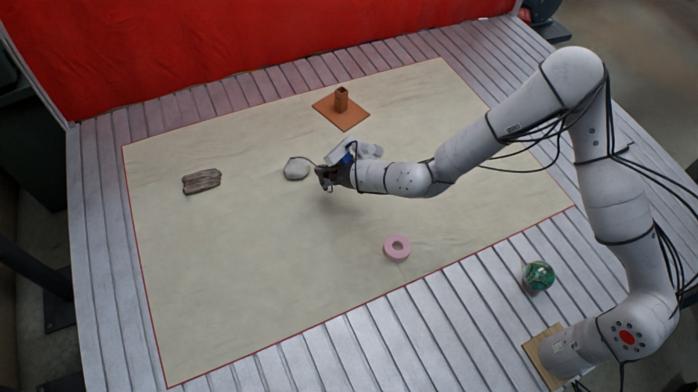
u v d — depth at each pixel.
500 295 0.883
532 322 0.849
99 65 1.026
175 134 1.110
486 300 0.875
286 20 1.185
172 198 0.986
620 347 0.564
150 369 0.753
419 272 0.905
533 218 1.007
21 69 0.886
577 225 1.002
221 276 0.875
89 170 1.024
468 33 1.497
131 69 1.077
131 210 0.959
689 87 2.841
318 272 0.892
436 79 1.306
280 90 1.236
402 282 0.889
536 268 0.851
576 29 3.150
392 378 0.772
